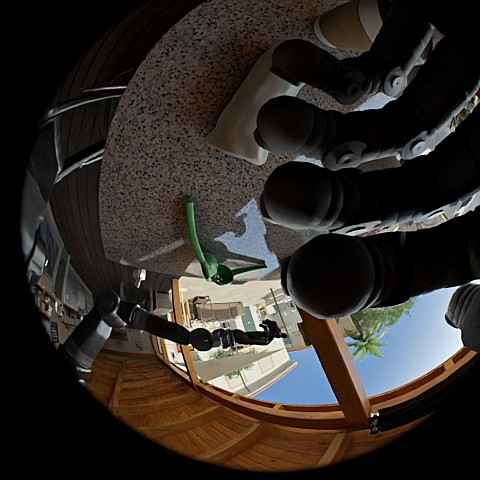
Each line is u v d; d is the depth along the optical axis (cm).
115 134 7.0
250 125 8.9
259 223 27.1
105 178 9.2
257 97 7.9
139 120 7.8
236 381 435.2
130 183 11.8
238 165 16.7
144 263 23.9
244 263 38.7
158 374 144.8
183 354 138.9
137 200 13.9
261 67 6.8
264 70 6.8
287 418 35.3
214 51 6.0
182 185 15.7
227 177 17.5
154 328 21.2
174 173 14.1
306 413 36.6
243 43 6.1
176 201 17.0
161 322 23.5
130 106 6.2
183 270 31.5
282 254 42.5
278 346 816.2
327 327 58.2
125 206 13.4
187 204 16.4
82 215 62.0
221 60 7.0
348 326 956.5
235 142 9.5
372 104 13.8
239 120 8.7
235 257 34.3
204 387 97.4
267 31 5.4
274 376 583.0
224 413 56.1
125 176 10.9
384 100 13.2
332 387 37.9
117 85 15.1
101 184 9.2
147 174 12.4
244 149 9.9
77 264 85.7
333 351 50.1
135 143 9.2
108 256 17.4
